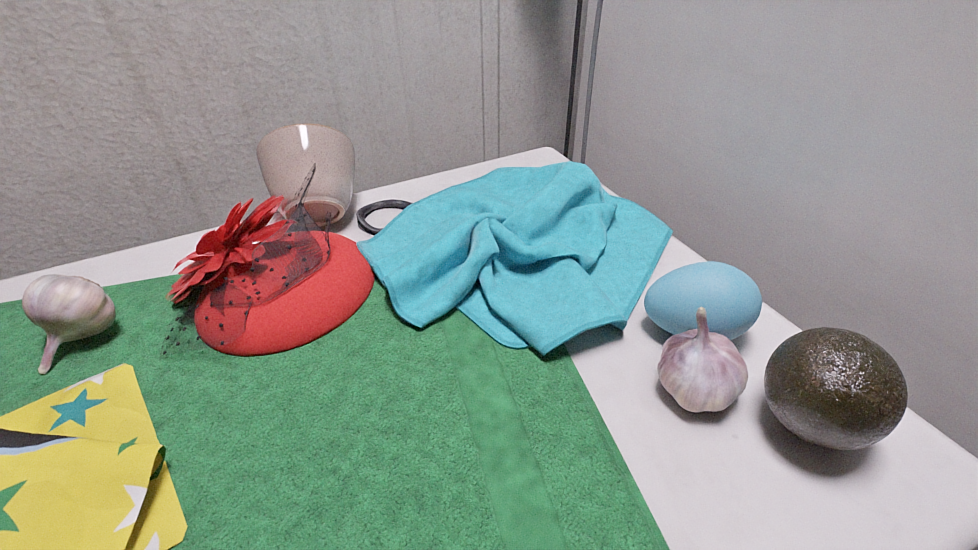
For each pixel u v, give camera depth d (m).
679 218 0.599
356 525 0.272
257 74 0.575
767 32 0.436
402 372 0.353
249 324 0.361
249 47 0.557
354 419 0.323
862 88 0.383
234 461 0.302
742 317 0.340
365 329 0.385
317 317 0.374
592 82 0.607
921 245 0.379
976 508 0.280
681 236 0.605
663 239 0.473
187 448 0.309
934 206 0.364
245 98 0.584
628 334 0.384
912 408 0.421
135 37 0.507
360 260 0.421
